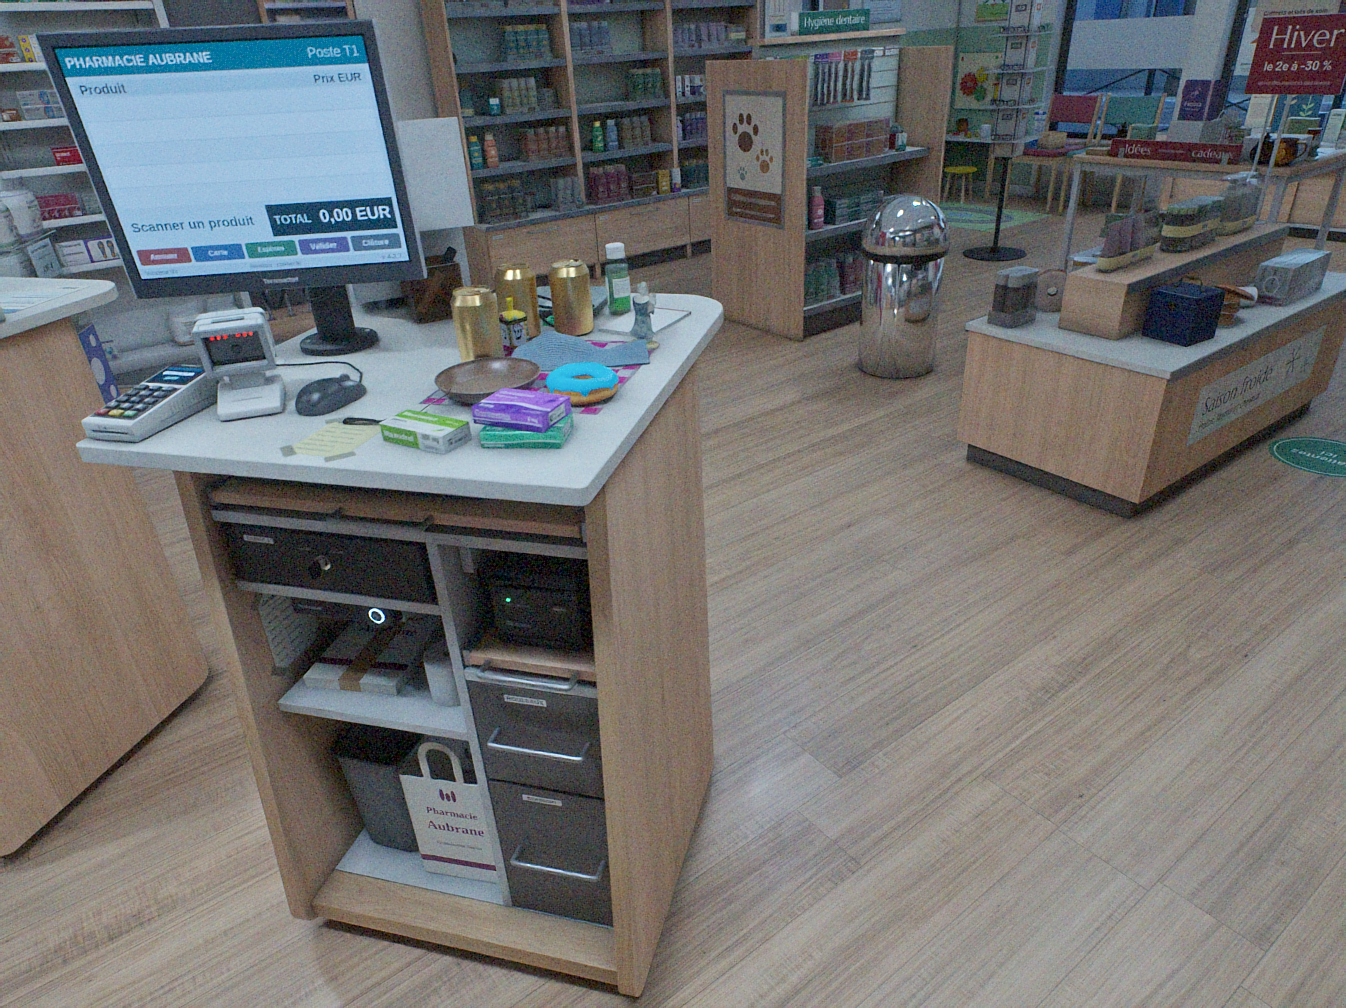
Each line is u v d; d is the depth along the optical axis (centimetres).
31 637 181.8
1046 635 233.3
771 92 416.4
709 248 648.6
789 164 422.5
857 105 466.5
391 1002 153.3
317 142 119.3
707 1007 149.6
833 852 175.9
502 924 155.4
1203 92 409.1
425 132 143.7
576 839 144.4
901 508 297.2
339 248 126.7
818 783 191.9
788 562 270.9
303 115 117.4
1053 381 285.1
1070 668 221.2
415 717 142.7
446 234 164.2
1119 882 167.1
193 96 114.9
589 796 139.2
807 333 463.4
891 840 177.8
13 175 411.7
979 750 198.2
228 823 190.6
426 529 121.6
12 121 406.9
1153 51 672.9
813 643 235.0
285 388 129.9
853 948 157.7
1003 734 202.2
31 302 182.5
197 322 117.6
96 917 171.9
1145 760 193.4
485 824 155.1
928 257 376.3
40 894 177.3
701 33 596.3
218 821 191.3
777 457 336.9
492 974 156.8
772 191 437.3
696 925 163.2
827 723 208.1
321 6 477.7
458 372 127.4
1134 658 223.5
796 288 446.2
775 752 200.7
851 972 153.8
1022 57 534.4
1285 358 306.5
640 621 128.7
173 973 160.5
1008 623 238.6
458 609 129.2
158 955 163.9
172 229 122.8
